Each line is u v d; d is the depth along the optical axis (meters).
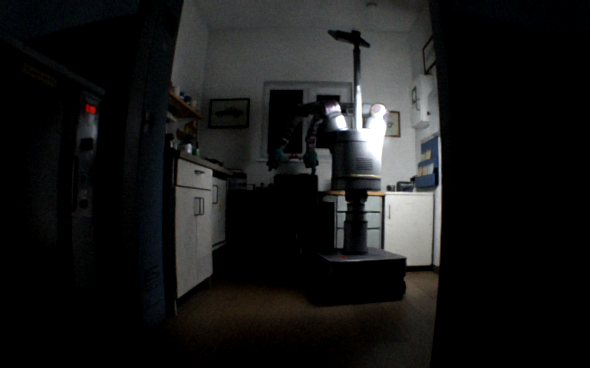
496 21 1.087
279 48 3.956
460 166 1.053
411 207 3.229
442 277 1.115
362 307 2.109
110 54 1.052
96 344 0.909
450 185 1.080
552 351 1.035
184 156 1.861
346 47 3.973
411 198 3.233
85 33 1.054
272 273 3.159
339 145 2.457
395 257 2.310
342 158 2.436
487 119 1.070
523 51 1.085
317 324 1.789
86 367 0.823
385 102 3.956
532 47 1.087
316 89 4.032
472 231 1.055
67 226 0.803
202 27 3.668
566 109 1.081
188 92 3.446
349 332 1.665
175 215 1.791
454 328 1.033
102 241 1.028
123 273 1.020
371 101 3.953
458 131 1.057
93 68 1.049
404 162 3.934
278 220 3.518
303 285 2.712
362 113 2.678
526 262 1.055
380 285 2.245
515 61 1.082
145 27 1.084
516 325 0.854
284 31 3.966
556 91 1.083
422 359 1.298
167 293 1.770
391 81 3.968
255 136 3.910
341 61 3.965
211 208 2.510
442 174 1.153
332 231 3.509
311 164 3.342
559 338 0.631
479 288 1.048
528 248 1.057
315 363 1.298
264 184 3.505
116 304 1.020
